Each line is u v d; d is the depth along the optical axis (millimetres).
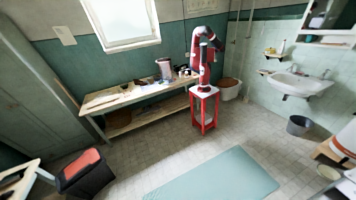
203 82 1639
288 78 1817
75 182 1277
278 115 2270
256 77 2411
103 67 1983
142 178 1651
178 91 2880
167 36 2172
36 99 1521
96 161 1397
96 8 1740
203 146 1927
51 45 1624
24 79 1394
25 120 1575
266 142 1866
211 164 1686
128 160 1883
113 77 2119
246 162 1658
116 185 1622
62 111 1700
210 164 1687
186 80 2059
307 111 1880
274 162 1630
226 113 2461
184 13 2112
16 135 1622
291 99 2009
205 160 1746
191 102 1954
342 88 1506
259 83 2400
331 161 1580
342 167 1520
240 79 2775
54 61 1709
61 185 1255
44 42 1587
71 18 1582
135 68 2202
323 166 1506
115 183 1643
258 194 1377
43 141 1789
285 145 1799
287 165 1587
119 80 2185
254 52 2274
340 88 1519
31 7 1425
